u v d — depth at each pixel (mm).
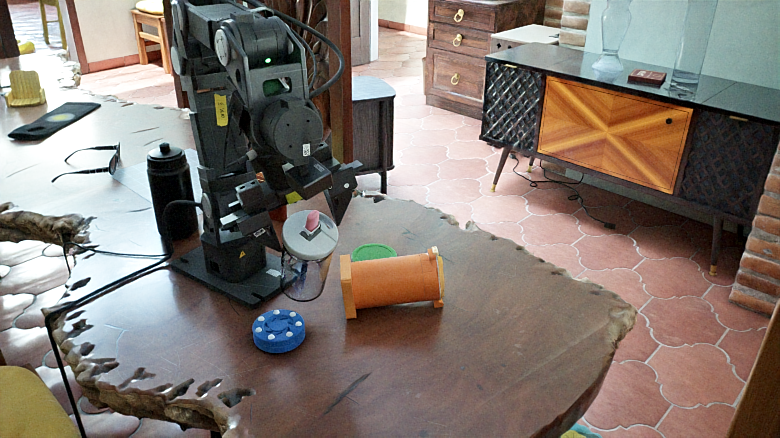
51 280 2408
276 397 819
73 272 1075
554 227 2818
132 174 1437
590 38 2951
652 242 2706
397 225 1234
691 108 2294
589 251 2636
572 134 2681
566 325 958
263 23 725
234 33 702
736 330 2173
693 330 2168
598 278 2454
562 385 842
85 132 1679
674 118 2350
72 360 885
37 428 1081
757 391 413
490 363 881
